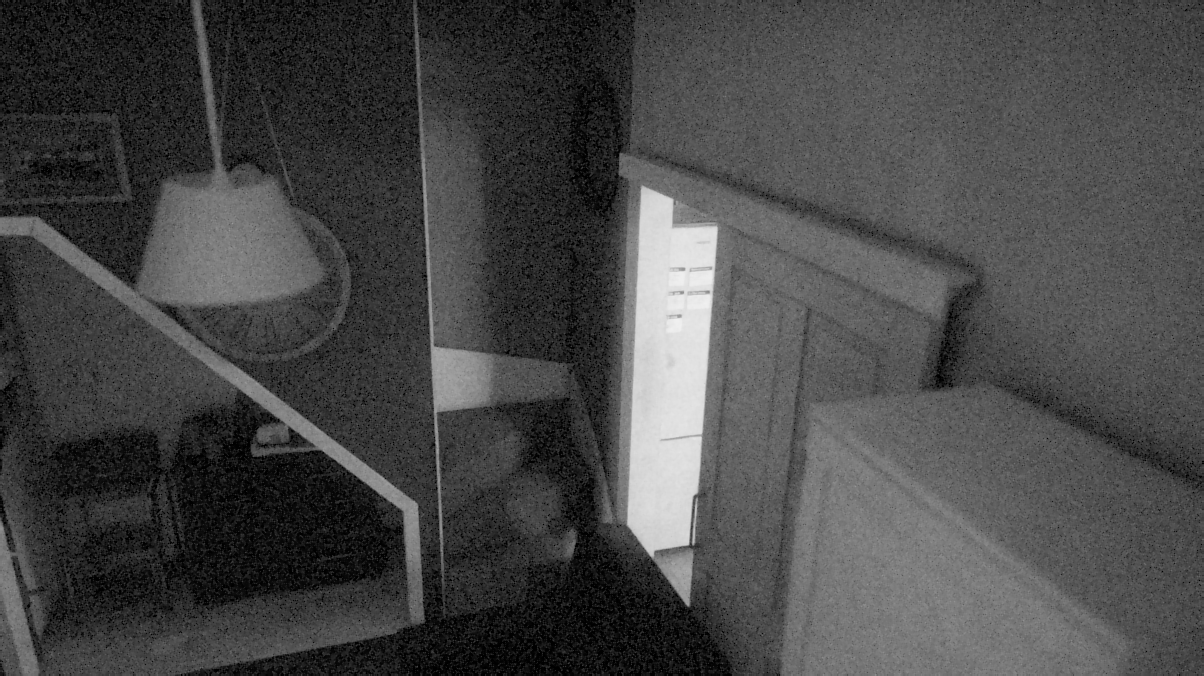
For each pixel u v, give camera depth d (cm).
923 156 162.7
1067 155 130.8
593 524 281.7
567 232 414.2
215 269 128.7
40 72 258.3
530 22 375.2
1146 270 119.6
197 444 355.0
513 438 404.0
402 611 373.9
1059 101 131.5
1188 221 113.2
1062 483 112.9
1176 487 112.7
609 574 258.6
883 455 119.3
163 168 277.4
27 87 258.5
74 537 389.4
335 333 313.7
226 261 129.2
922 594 113.3
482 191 394.1
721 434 252.0
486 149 388.1
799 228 194.4
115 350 367.4
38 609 352.9
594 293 388.5
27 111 260.6
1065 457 120.3
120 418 377.7
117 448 354.9
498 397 431.0
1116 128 122.4
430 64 368.0
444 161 384.0
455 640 268.2
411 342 324.1
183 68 269.5
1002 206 144.3
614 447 377.4
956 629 107.3
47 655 343.5
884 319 168.7
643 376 344.6
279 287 133.6
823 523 136.3
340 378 320.2
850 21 181.9
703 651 226.5
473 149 386.2
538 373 433.5
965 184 152.4
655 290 332.9
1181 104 112.9
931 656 112.5
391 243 308.9
